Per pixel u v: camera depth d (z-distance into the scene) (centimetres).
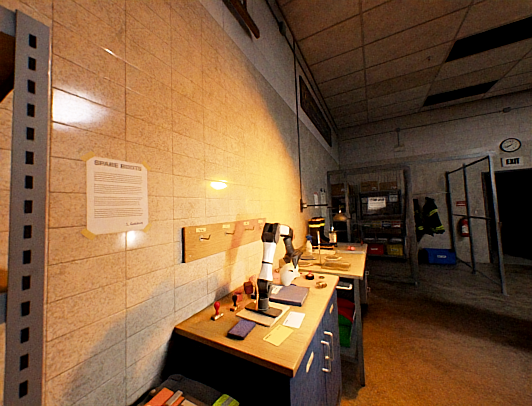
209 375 86.2
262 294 107.2
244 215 155.2
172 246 98.7
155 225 91.8
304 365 83.3
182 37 112.3
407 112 551.3
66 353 63.4
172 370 94.8
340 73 378.4
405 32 293.3
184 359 93.6
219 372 83.7
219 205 130.7
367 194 607.3
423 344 213.0
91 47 74.2
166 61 102.2
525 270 421.5
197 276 111.2
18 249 30.1
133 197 83.9
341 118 572.6
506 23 284.4
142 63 91.0
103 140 75.8
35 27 33.2
